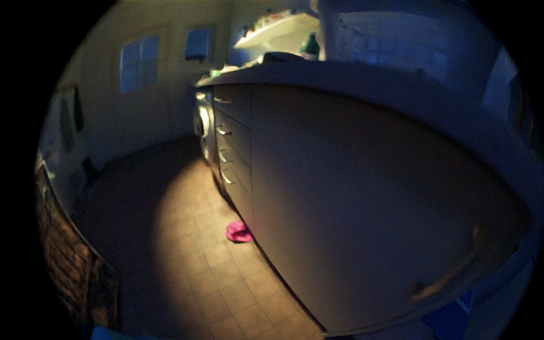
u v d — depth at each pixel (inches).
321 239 12.84
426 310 5.39
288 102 11.02
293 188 14.07
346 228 10.13
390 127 5.91
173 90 69.27
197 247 33.35
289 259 20.05
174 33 43.71
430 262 5.42
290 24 25.75
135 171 54.21
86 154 37.90
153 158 65.36
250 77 11.42
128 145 65.59
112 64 25.91
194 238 35.18
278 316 23.96
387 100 4.36
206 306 22.78
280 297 27.32
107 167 53.68
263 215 22.79
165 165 60.79
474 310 7.56
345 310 12.74
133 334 10.09
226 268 30.73
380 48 7.17
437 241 5.07
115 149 58.73
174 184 50.87
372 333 15.66
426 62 5.24
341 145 8.58
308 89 9.05
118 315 11.14
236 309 23.82
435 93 2.85
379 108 5.99
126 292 17.10
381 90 4.37
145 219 35.56
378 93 4.52
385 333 13.27
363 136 7.25
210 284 26.88
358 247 9.62
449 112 2.71
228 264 31.62
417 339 8.66
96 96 28.95
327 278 13.81
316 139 10.03
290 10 22.82
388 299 8.06
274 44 38.98
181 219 39.05
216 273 29.25
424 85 3.03
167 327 16.01
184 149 75.43
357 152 7.87
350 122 7.58
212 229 38.56
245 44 45.64
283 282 30.14
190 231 36.58
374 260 8.68
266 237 25.06
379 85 4.34
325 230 12.07
